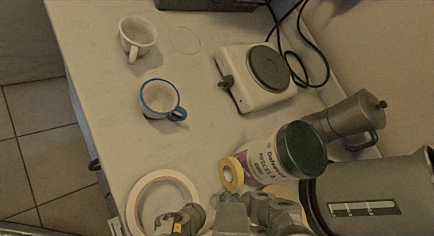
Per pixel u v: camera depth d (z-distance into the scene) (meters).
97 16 0.383
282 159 0.296
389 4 0.477
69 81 0.810
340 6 0.551
